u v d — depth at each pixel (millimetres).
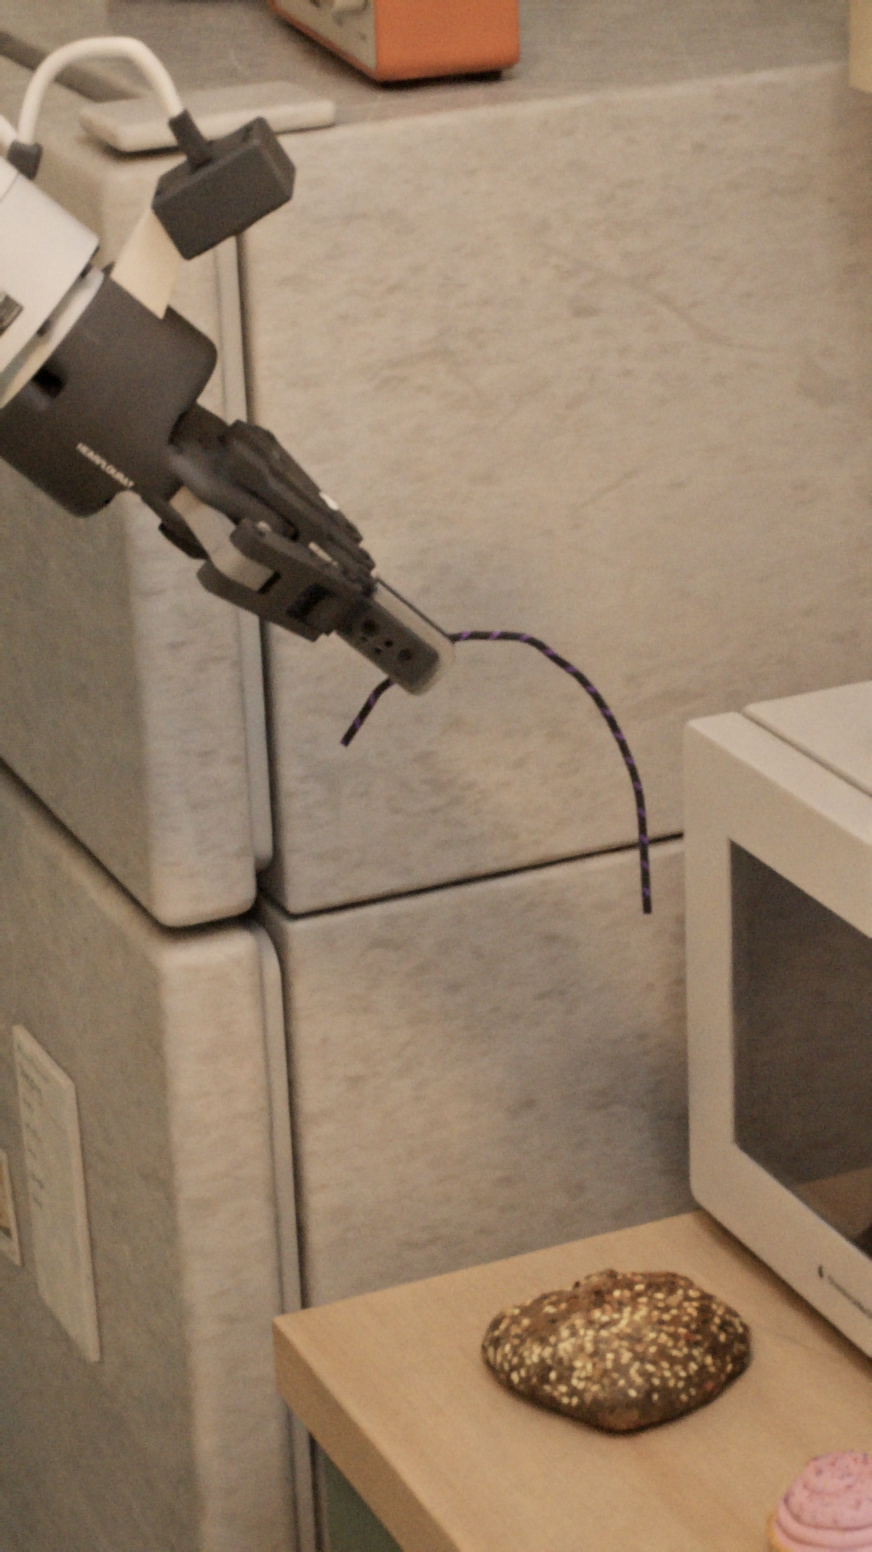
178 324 1223
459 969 1795
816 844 1611
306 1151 1795
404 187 1652
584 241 1697
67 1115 1915
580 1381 1633
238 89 1657
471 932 1791
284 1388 1743
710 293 1732
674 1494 1586
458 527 1718
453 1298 1751
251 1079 1768
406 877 1766
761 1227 1735
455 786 1761
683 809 1818
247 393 1669
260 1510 1849
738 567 1786
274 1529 1857
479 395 1700
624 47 1778
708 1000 1743
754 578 1792
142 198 1604
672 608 1778
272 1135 1796
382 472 1693
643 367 1730
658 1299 1663
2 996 2019
